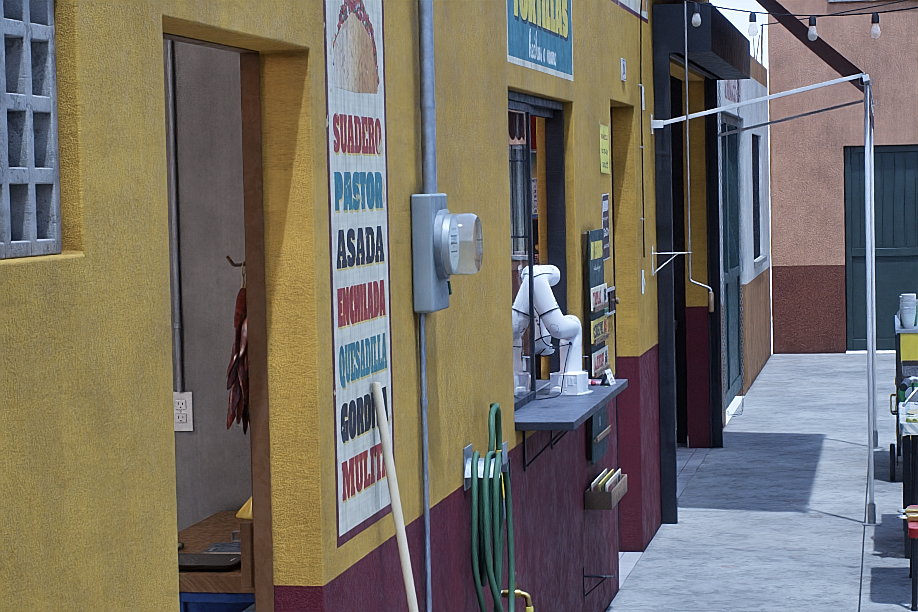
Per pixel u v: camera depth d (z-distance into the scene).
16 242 3.131
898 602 9.247
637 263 10.571
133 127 3.515
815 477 13.159
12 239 3.187
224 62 6.342
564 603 8.076
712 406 14.749
